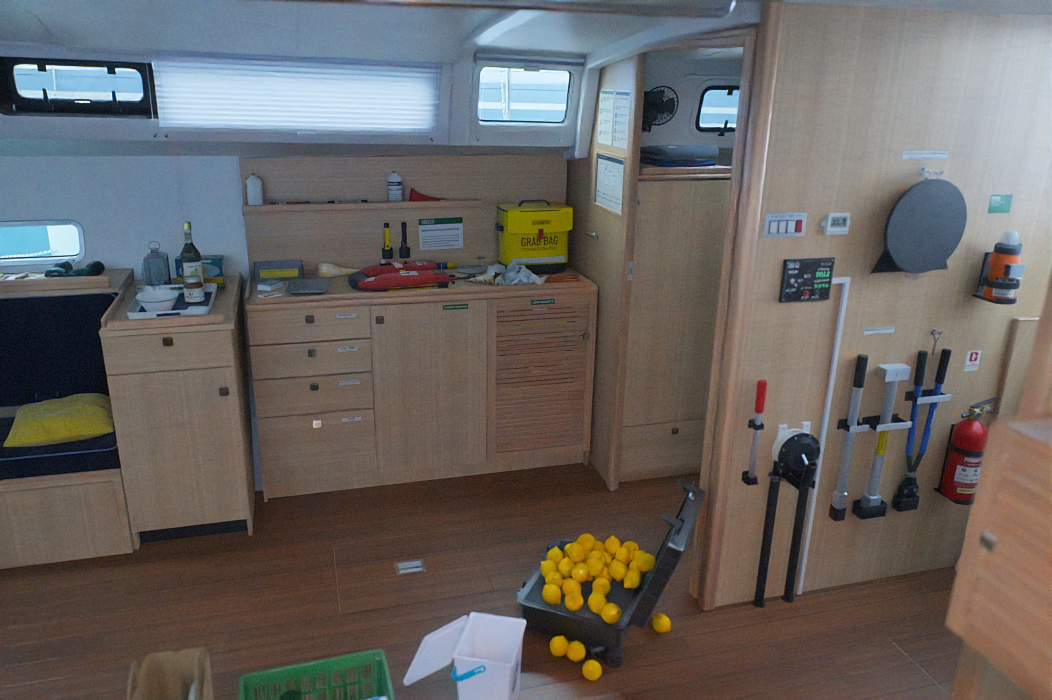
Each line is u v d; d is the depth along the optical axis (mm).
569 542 2967
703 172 3325
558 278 3669
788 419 2685
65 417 3002
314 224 3641
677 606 2859
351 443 3496
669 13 1913
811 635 2723
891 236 2490
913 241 2519
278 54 2989
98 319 3234
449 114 3366
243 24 2685
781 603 2886
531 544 3218
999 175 2604
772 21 2216
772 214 2418
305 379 3350
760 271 2474
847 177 2453
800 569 2908
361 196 3658
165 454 3027
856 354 2676
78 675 2480
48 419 2980
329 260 3710
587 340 3649
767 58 2246
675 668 2559
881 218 2533
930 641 2705
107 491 2992
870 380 2727
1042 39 2485
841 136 2402
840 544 2931
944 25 2378
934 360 2776
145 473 3029
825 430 2727
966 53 2428
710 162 3388
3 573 2969
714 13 1941
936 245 2552
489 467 3775
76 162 3393
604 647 2563
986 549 1444
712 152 3365
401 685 2465
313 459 3472
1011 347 2824
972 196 2601
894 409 2797
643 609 2466
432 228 3792
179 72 2942
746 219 2394
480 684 2254
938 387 2780
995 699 1637
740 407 2616
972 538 1475
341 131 3241
